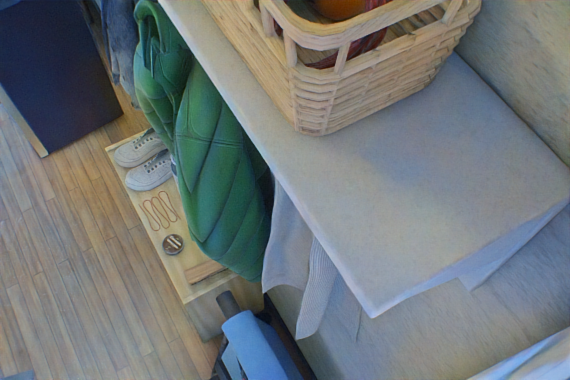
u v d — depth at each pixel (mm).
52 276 2321
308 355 1966
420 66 407
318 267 888
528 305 550
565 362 259
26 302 2265
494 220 390
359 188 402
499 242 399
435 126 430
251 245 1197
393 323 954
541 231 479
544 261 495
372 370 1236
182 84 955
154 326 2221
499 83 442
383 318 991
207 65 462
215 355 2167
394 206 395
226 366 1781
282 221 987
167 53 837
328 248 385
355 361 1346
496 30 418
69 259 2360
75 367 2139
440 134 426
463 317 696
